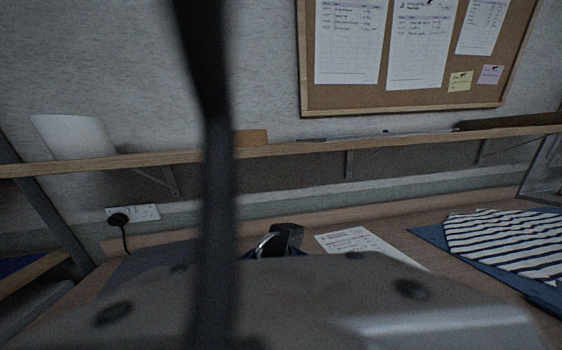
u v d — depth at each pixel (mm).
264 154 277
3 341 375
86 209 483
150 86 405
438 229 549
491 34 485
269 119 478
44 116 258
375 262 52
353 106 494
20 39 342
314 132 514
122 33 364
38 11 332
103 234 518
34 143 407
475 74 522
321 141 319
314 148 288
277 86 451
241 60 417
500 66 525
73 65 369
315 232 587
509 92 578
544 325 274
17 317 409
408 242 501
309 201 602
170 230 543
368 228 589
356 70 459
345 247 497
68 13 340
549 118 407
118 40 367
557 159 717
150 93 410
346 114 496
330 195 607
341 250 486
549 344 250
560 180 785
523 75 564
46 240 495
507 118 470
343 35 425
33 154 415
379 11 419
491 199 731
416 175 641
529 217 577
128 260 356
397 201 648
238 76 428
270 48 418
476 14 459
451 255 438
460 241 480
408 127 562
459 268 396
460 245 463
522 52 516
